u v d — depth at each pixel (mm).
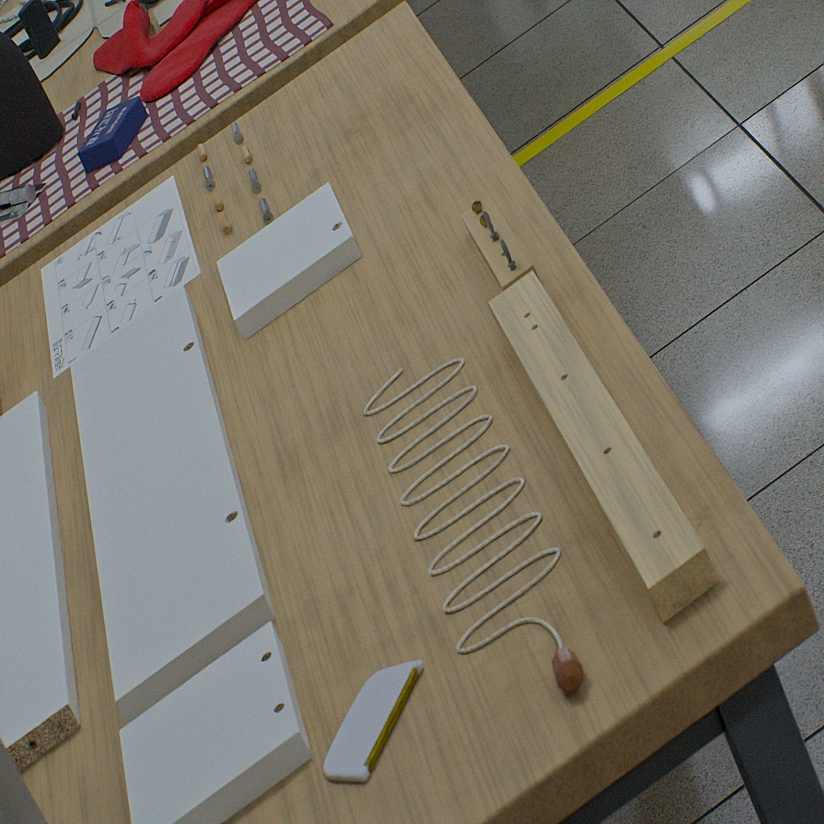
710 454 1444
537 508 1500
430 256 1875
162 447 1813
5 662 1674
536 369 1589
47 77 2827
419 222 1937
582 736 1294
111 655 1601
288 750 1410
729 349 3242
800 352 3141
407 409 1690
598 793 1298
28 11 2872
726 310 3327
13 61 2562
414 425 1670
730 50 3989
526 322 1649
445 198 1947
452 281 1819
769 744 1354
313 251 1954
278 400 1818
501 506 1520
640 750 1296
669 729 1297
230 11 2622
